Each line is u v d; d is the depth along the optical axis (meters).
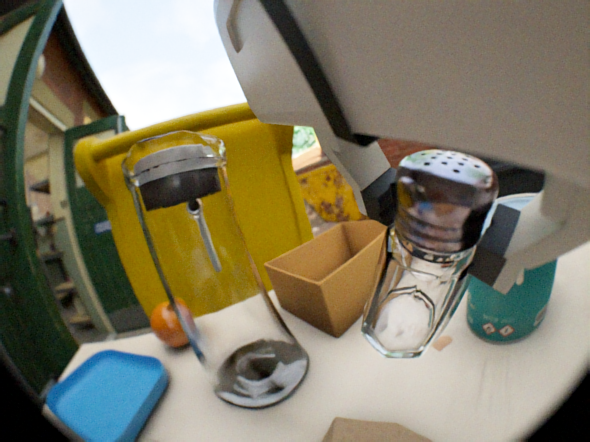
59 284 1.460
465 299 0.165
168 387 0.122
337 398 0.107
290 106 0.066
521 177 0.166
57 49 0.821
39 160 1.638
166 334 0.193
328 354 0.173
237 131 0.755
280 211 0.768
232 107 0.638
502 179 0.192
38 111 0.706
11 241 0.142
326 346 0.187
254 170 0.758
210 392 0.125
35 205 1.487
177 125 0.573
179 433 0.057
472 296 0.123
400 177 0.055
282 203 0.775
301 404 0.107
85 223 1.143
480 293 0.111
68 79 1.144
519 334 0.067
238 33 0.075
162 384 0.115
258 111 0.103
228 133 0.743
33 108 0.640
